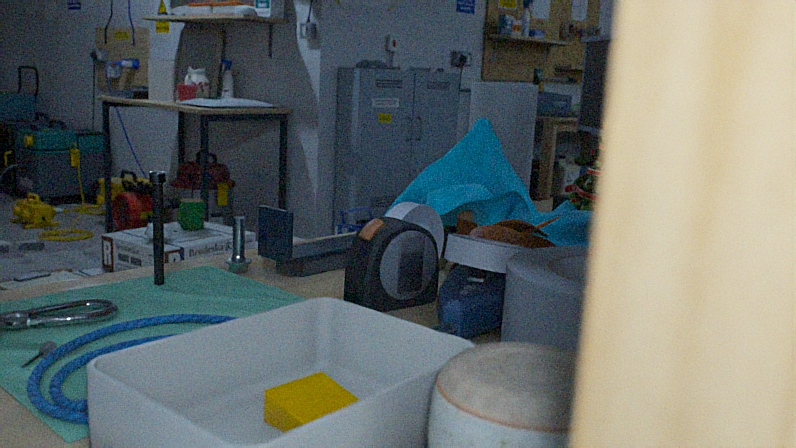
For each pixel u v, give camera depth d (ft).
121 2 16.534
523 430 0.895
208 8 13.299
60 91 19.132
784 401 0.328
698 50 0.335
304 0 12.475
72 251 13.035
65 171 16.726
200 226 8.102
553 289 1.332
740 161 0.328
